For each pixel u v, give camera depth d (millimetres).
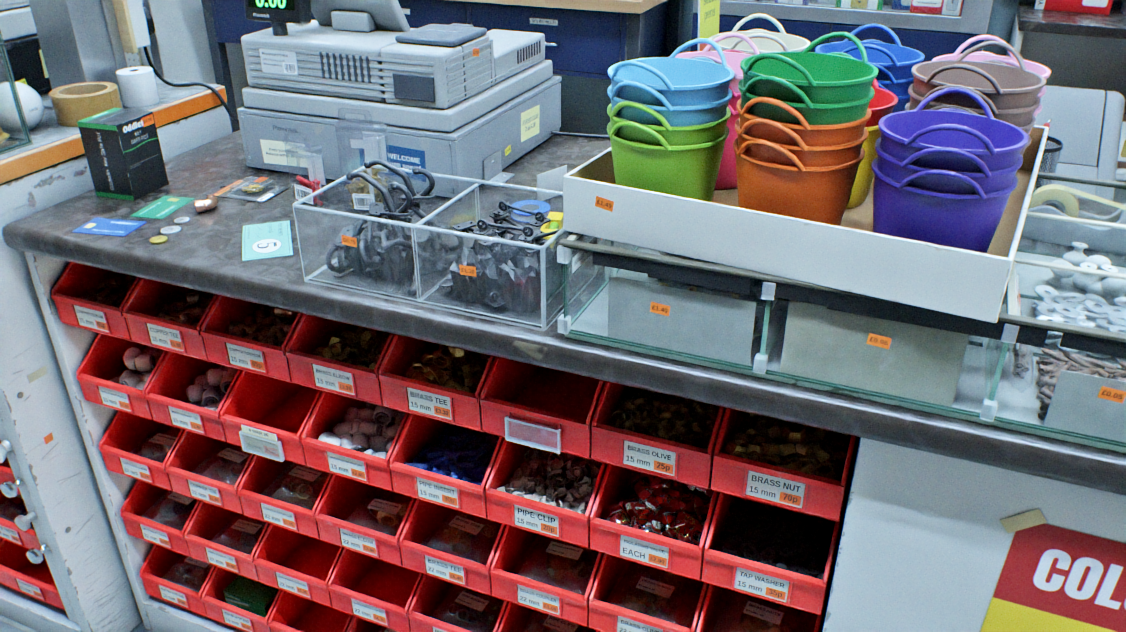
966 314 805
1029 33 2803
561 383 1267
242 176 1487
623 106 900
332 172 1456
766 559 1114
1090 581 907
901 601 1011
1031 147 1127
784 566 1099
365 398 1217
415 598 1402
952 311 810
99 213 1345
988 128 853
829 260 846
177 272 1194
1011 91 865
